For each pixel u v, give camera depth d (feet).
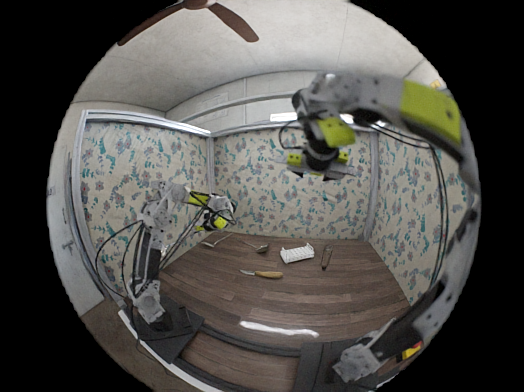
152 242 0.799
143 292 0.615
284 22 1.178
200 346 0.682
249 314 1.191
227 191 3.220
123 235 1.133
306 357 0.550
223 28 1.309
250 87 4.509
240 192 3.136
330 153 0.679
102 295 1.539
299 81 3.948
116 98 2.059
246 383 0.340
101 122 0.531
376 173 2.132
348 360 0.236
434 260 0.485
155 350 0.363
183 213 2.410
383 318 0.693
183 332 0.711
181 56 2.059
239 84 4.570
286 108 4.429
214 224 1.720
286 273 1.901
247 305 1.325
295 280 1.731
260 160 2.846
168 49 1.402
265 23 1.266
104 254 0.753
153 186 0.894
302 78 3.869
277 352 0.655
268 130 2.647
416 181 0.990
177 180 2.218
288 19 1.022
